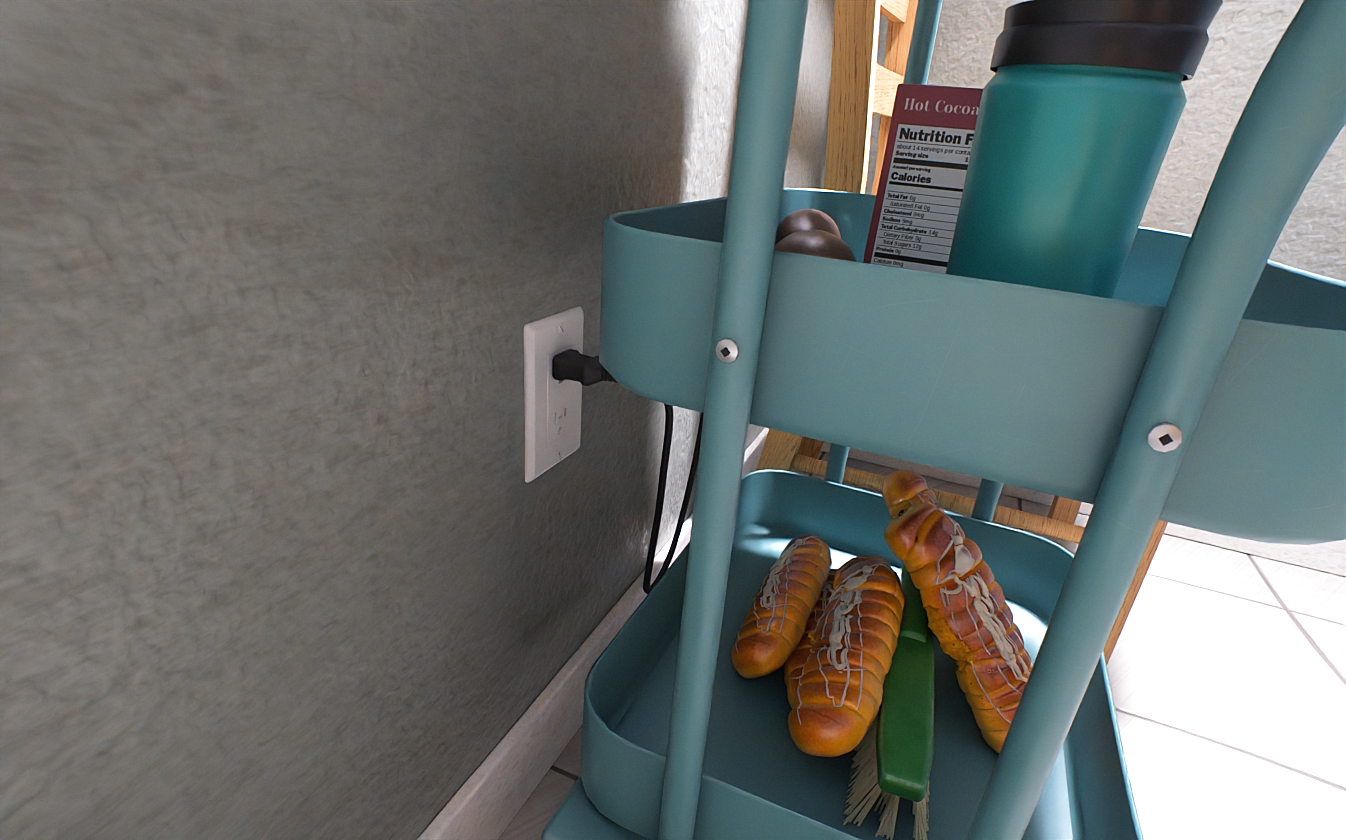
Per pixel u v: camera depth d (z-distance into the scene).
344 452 0.328
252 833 0.330
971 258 0.303
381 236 0.319
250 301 0.267
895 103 0.439
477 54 0.348
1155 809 0.632
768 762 0.493
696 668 0.339
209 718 0.293
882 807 0.458
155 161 0.225
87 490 0.229
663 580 0.556
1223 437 0.236
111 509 0.237
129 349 0.231
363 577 0.360
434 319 0.363
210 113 0.237
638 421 0.647
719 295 0.271
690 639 0.334
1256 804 0.653
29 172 0.200
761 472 0.752
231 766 0.309
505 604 0.499
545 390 0.469
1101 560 0.247
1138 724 0.727
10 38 0.195
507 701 0.538
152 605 0.259
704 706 0.351
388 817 0.429
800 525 0.773
